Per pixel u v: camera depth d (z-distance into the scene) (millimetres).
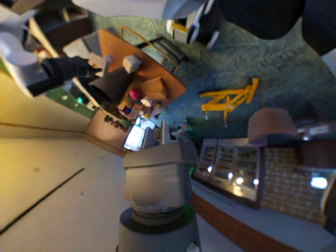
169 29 466
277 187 842
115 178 1526
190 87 1327
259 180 1064
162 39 661
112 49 303
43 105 553
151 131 147
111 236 332
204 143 3380
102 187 996
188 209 56
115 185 1274
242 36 336
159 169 67
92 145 2573
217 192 1788
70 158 1033
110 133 3190
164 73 419
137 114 1395
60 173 578
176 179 56
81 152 1563
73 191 531
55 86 86
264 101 758
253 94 800
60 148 999
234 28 313
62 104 1007
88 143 2473
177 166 63
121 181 1544
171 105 2154
